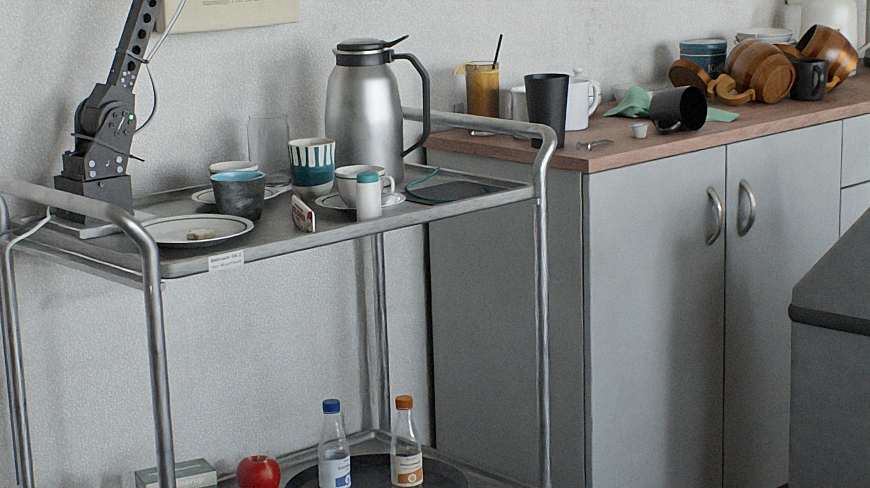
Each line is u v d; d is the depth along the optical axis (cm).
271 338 297.1
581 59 343.3
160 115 273.3
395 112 274.8
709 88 338.8
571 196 285.7
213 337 288.0
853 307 267.8
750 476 329.6
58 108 259.9
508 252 300.8
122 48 249.4
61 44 258.5
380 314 306.1
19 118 255.4
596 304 288.0
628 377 297.4
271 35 286.7
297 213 243.9
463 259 310.8
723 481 323.4
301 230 244.4
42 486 268.6
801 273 331.0
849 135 335.4
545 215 268.4
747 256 317.2
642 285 296.2
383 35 304.5
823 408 275.7
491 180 273.1
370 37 302.4
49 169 260.5
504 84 328.6
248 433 296.8
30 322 262.3
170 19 265.4
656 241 297.0
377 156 273.8
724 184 308.5
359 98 271.5
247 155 287.1
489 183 273.6
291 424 303.6
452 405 321.4
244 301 291.6
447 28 315.5
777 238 323.3
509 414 308.8
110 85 247.6
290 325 299.8
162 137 274.3
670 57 363.5
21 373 255.1
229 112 283.0
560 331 294.0
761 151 315.1
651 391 302.8
